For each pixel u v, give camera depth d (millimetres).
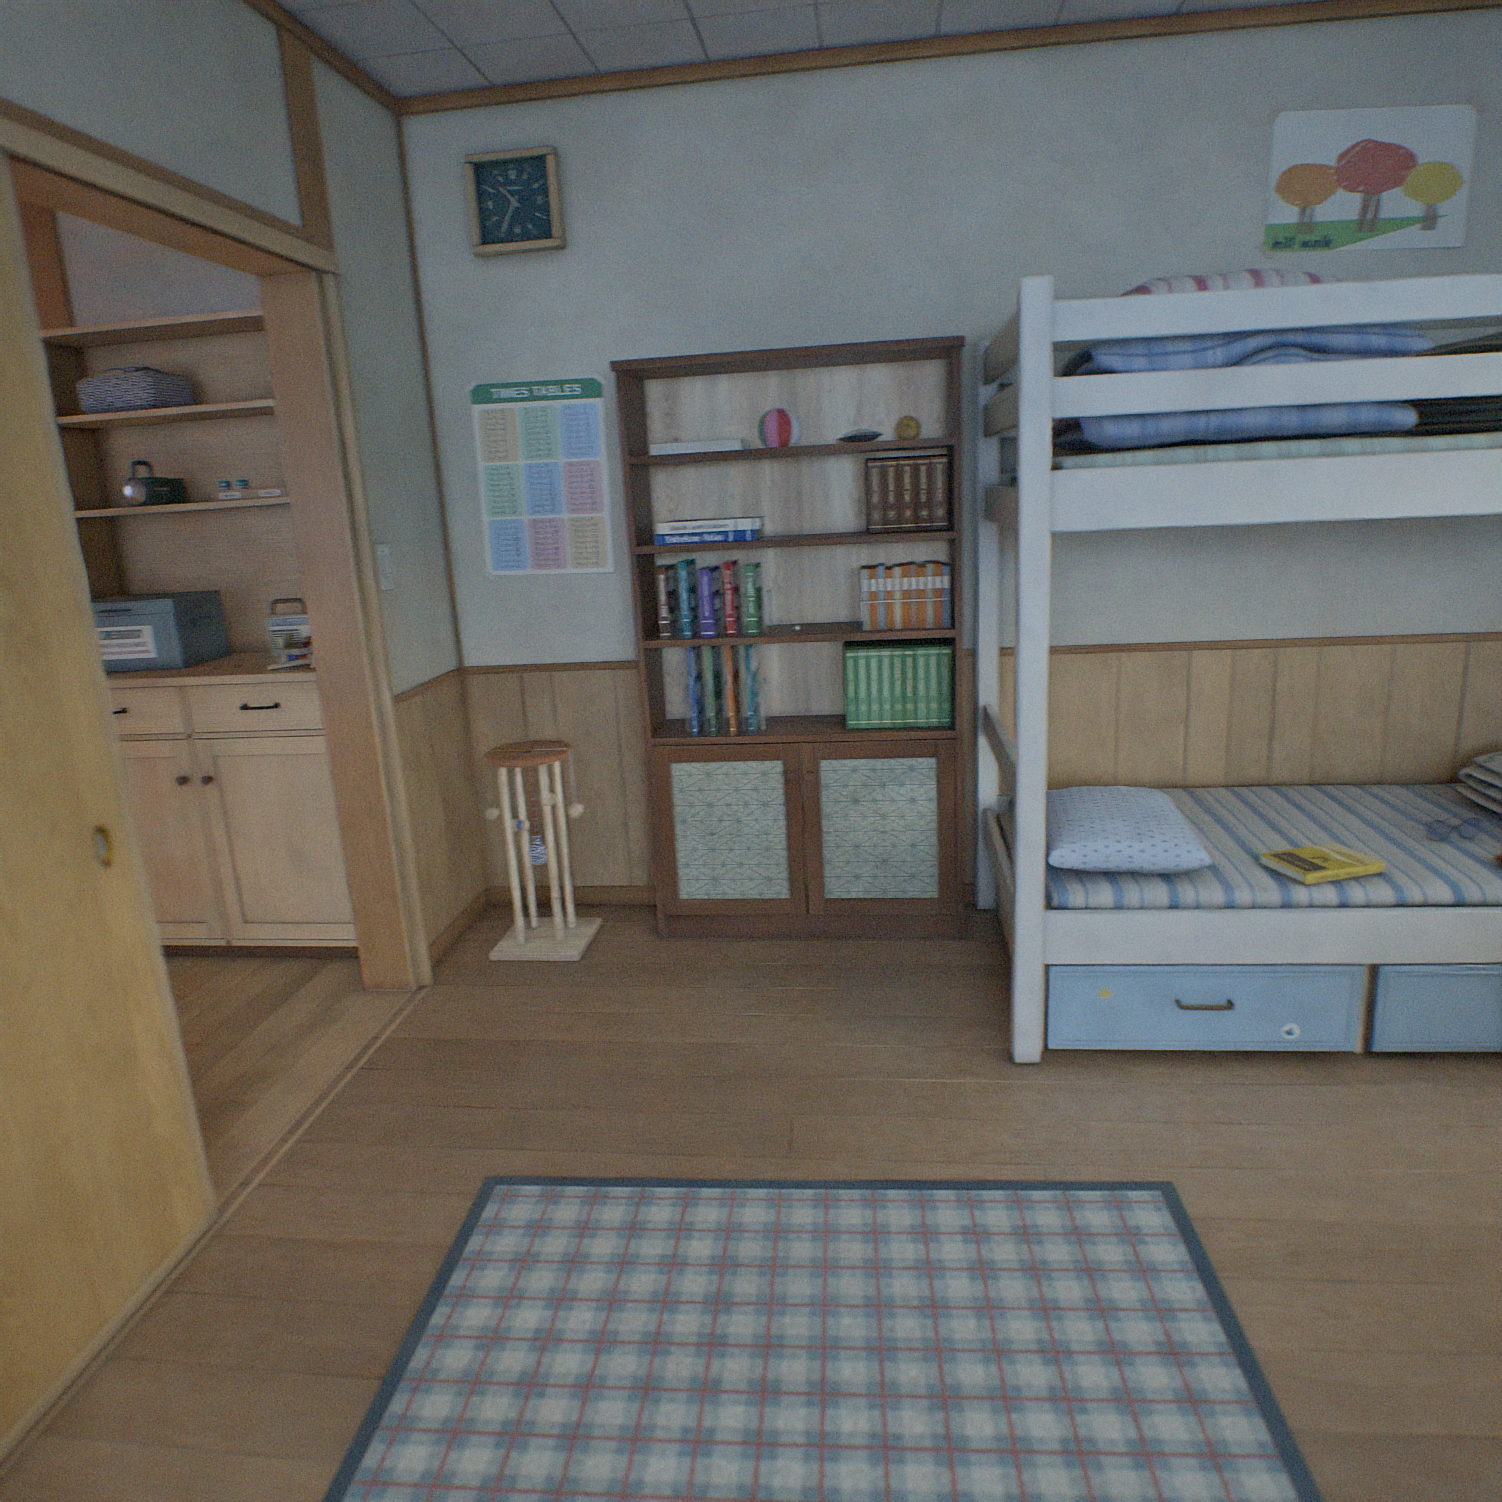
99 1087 1770
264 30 2380
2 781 1587
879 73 2874
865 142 2922
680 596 3042
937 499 2915
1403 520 2992
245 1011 2959
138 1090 1864
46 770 1674
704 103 2948
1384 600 3053
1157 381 2087
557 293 3127
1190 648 3150
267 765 3102
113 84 1893
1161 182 2855
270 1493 1476
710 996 2904
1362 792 3012
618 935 3342
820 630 3084
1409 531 2997
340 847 3140
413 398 3146
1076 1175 2071
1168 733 3224
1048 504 2158
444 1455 1520
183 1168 1978
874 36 2790
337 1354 1724
